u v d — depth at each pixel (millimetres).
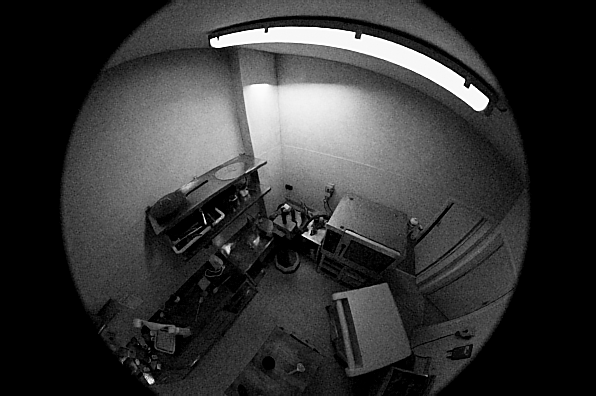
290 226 1935
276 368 1105
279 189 2713
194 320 1348
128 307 909
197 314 1400
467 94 189
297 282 2575
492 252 954
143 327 1058
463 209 1619
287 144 2180
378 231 1480
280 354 1227
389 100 1129
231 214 1608
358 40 269
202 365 1383
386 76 1004
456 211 1798
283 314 2149
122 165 746
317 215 1868
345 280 2371
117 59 245
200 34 426
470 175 978
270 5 211
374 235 1443
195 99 1075
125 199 840
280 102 1791
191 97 1034
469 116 566
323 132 1746
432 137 1076
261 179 2146
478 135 743
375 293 1274
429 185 1346
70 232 357
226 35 416
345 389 1196
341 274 2209
